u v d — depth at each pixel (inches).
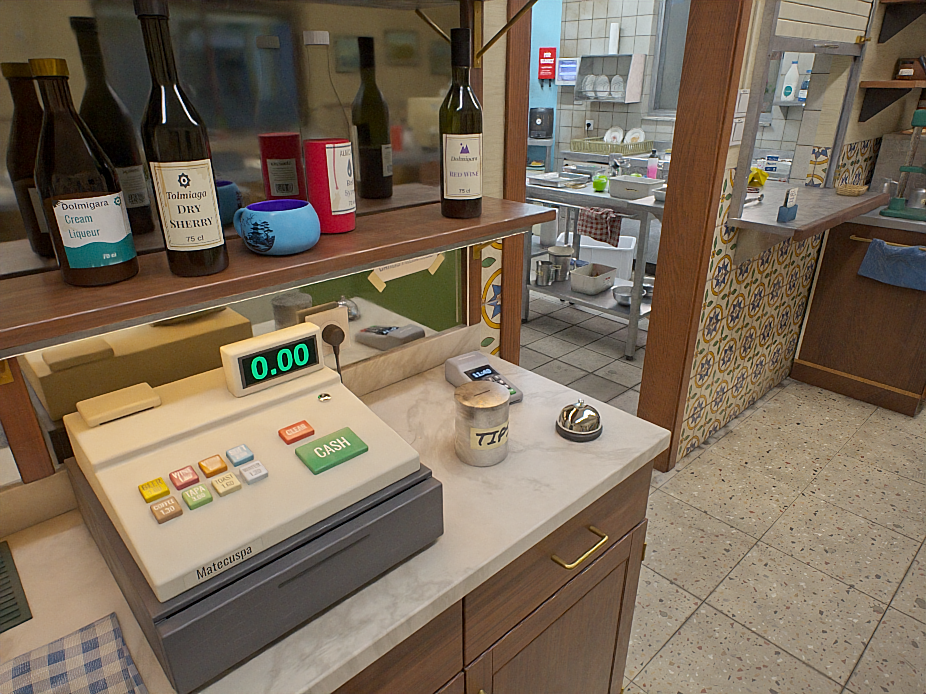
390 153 43.69
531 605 38.21
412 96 43.51
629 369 132.58
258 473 28.46
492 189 52.34
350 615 28.56
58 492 34.71
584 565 41.78
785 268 108.14
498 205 46.38
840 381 121.09
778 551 81.62
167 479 27.86
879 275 108.67
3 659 26.41
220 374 35.56
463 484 37.73
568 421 42.09
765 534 84.66
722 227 85.54
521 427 43.83
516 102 50.53
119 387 35.73
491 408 37.59
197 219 28.93
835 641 68.53
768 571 78.33
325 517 28.31
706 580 76.99
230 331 39.44
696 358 93.15
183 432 29.96
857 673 64.82
